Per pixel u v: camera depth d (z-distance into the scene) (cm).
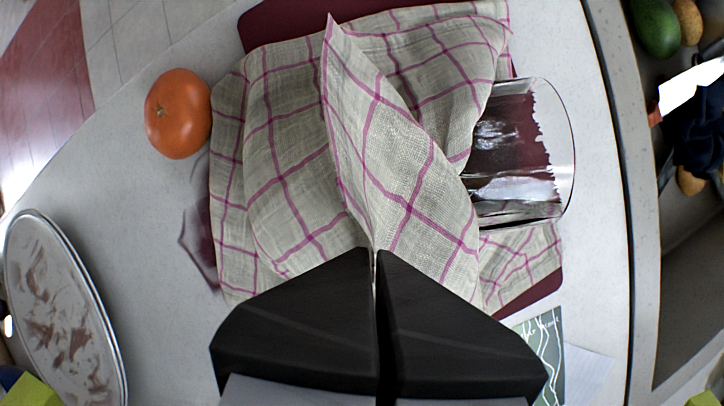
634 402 21.1
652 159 17.5
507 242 17.9
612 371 21.0
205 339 22.5
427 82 13.0
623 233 19.0
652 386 21.4
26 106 114.0
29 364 27.1
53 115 113.7
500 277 19.3
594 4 16.1
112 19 104.2
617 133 18.0
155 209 20.9
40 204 22.0
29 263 21.7
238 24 18.0
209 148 19.9
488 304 19.7
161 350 23.2
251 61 15.1
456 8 15.9
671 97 25.8
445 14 15.8
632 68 16.6
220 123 17.8
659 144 33.4
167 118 16.0
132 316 22.9
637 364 20.4
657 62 31.4
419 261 11.5
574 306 20.2
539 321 20.5
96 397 23.5
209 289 21.7
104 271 22.4
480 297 14.7
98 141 20.4
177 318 22.4
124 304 22.7
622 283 19.7
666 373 21.3
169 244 21.3
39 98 112.7
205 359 22.9
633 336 20.1
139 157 20.3
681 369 20.3
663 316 27.3
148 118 16.1
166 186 20.6
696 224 34.7
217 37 18.6
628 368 21.2
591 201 18.8
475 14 16.0
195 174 20.3
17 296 22.0
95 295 20.4
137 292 22.3
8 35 107.0
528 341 20.8
